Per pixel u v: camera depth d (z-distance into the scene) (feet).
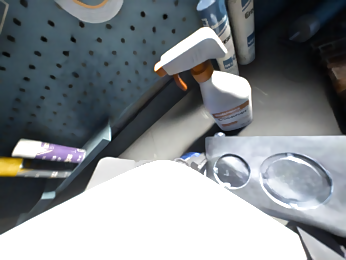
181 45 0.474
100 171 0.182
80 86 1.030
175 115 1.599
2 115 0.959
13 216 2.345
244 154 0.232
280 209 0.187
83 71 0.954
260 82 1.077
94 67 0.963
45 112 1.078
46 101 1.013
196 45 0.444
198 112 1.391
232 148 0.248
